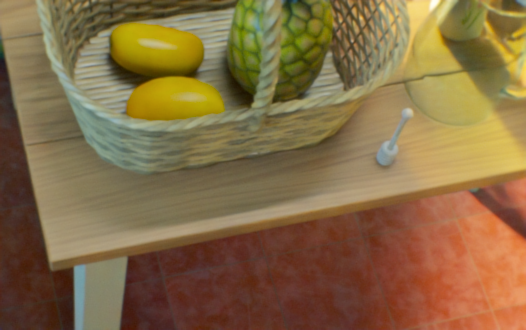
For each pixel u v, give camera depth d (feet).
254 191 4.279
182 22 4.589
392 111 4.545
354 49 4.442
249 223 4.216
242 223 4.208
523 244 7.217
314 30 4.086
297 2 4.066
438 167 4.448
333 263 6.960
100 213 4.143
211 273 6.812
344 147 4.430
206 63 4.513
